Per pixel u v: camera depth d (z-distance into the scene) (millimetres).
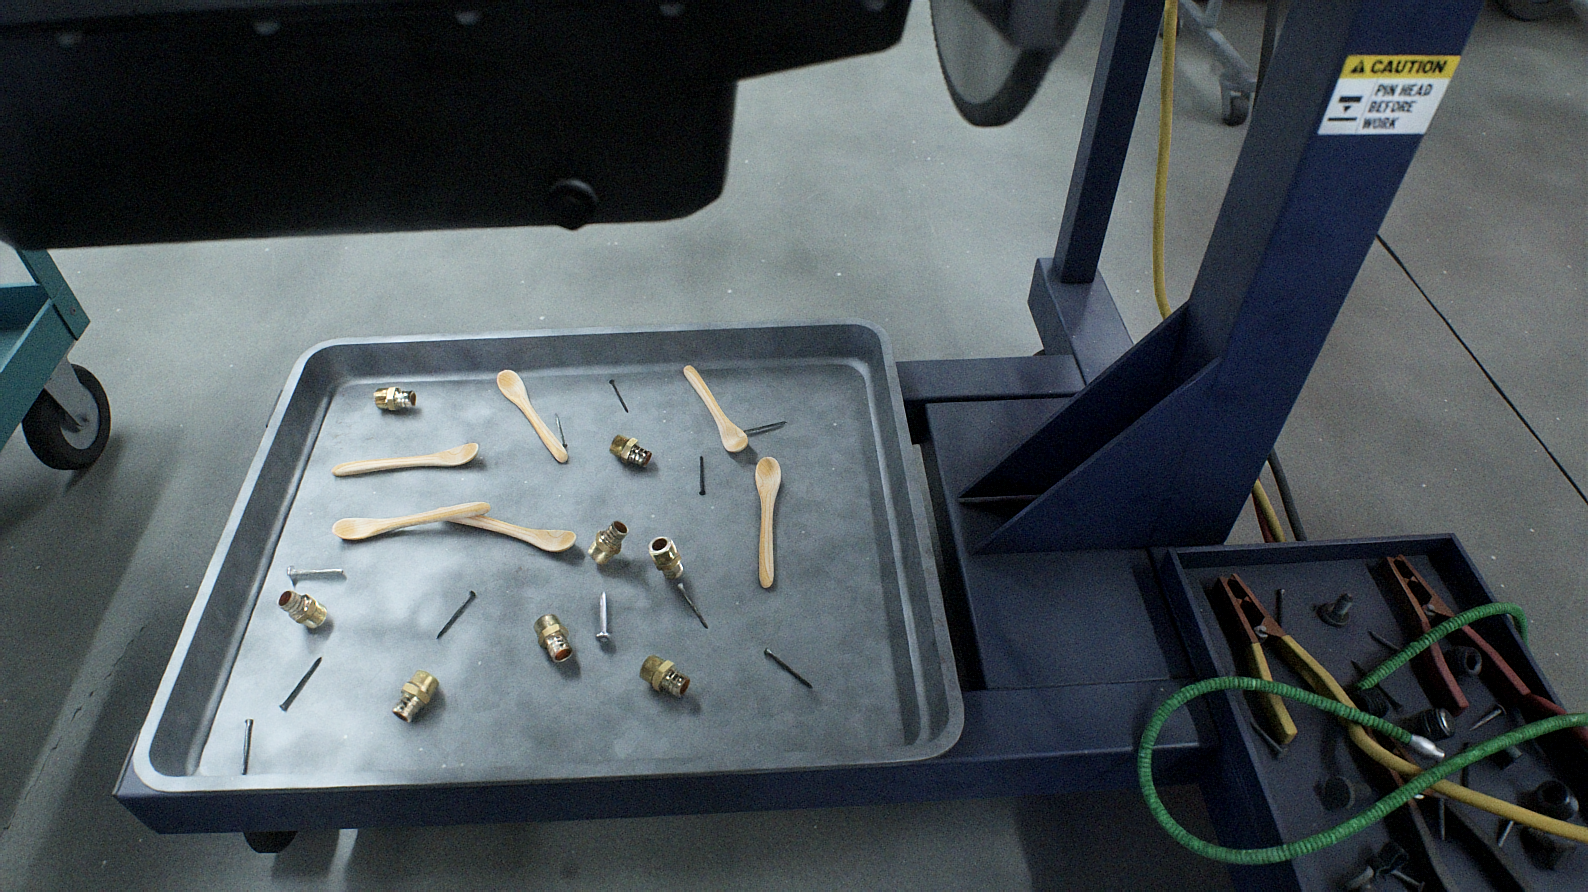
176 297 1413
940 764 733
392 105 466
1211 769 762
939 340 1336
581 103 472
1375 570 843
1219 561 841
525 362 1022
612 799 745
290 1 412
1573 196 1598
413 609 824
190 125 467
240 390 1274
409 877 842
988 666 794
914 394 1008
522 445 956
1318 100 573
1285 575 840
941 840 865
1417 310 1382
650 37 450
